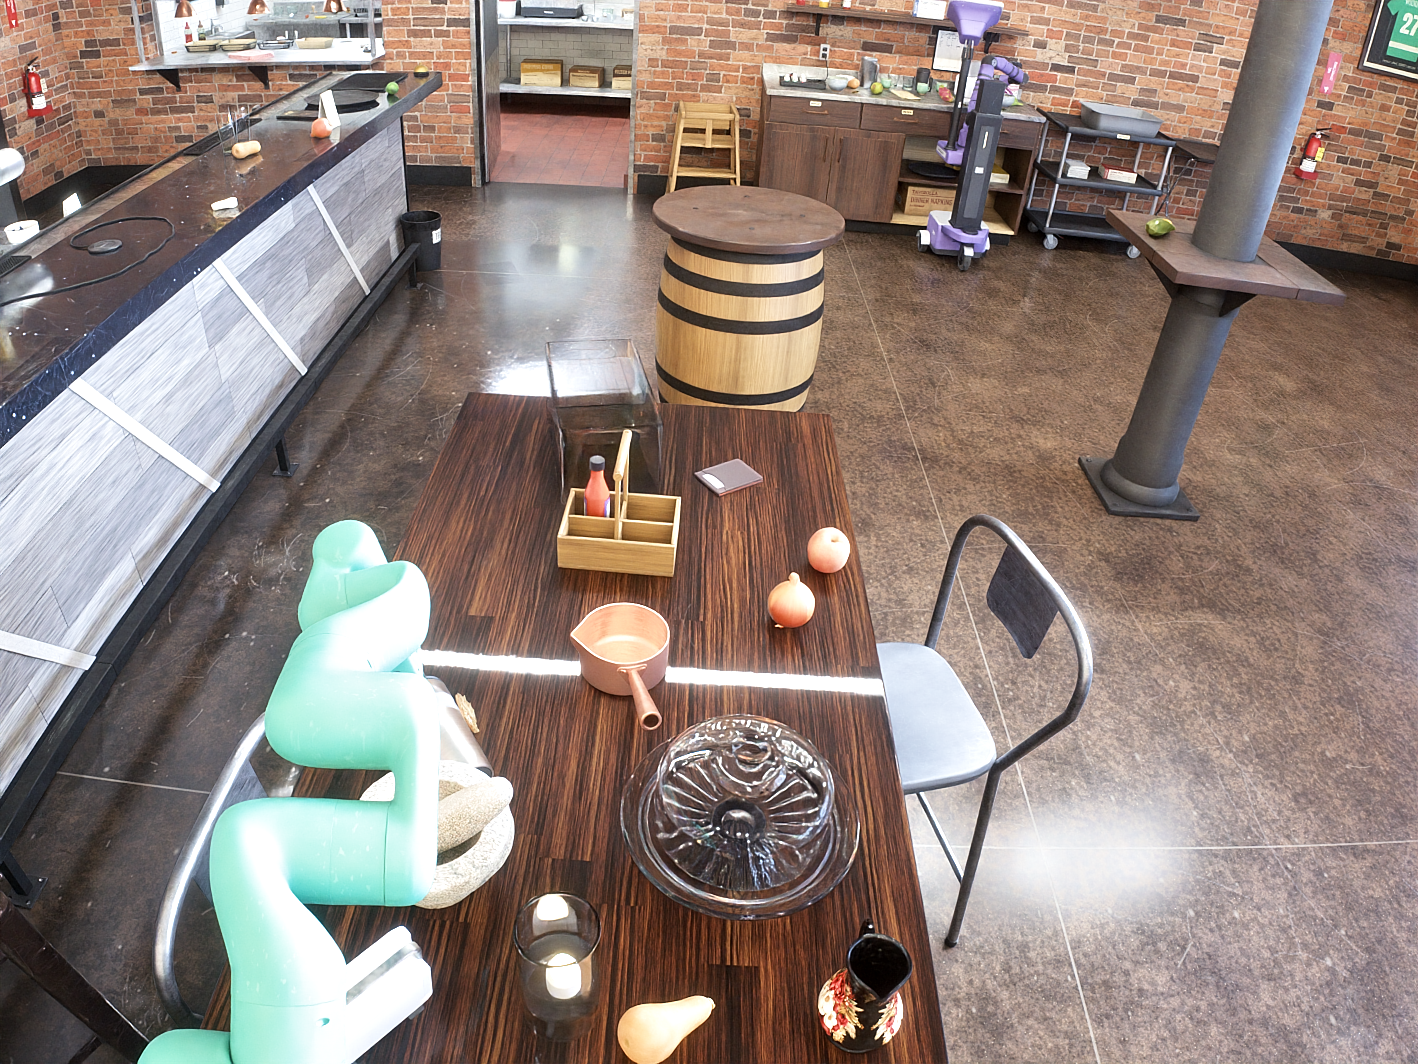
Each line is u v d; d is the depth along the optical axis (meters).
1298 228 6.536
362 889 0.695
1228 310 3.090
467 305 4.884
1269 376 4.829
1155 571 3.307
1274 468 3.993
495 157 7.143
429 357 4.368
